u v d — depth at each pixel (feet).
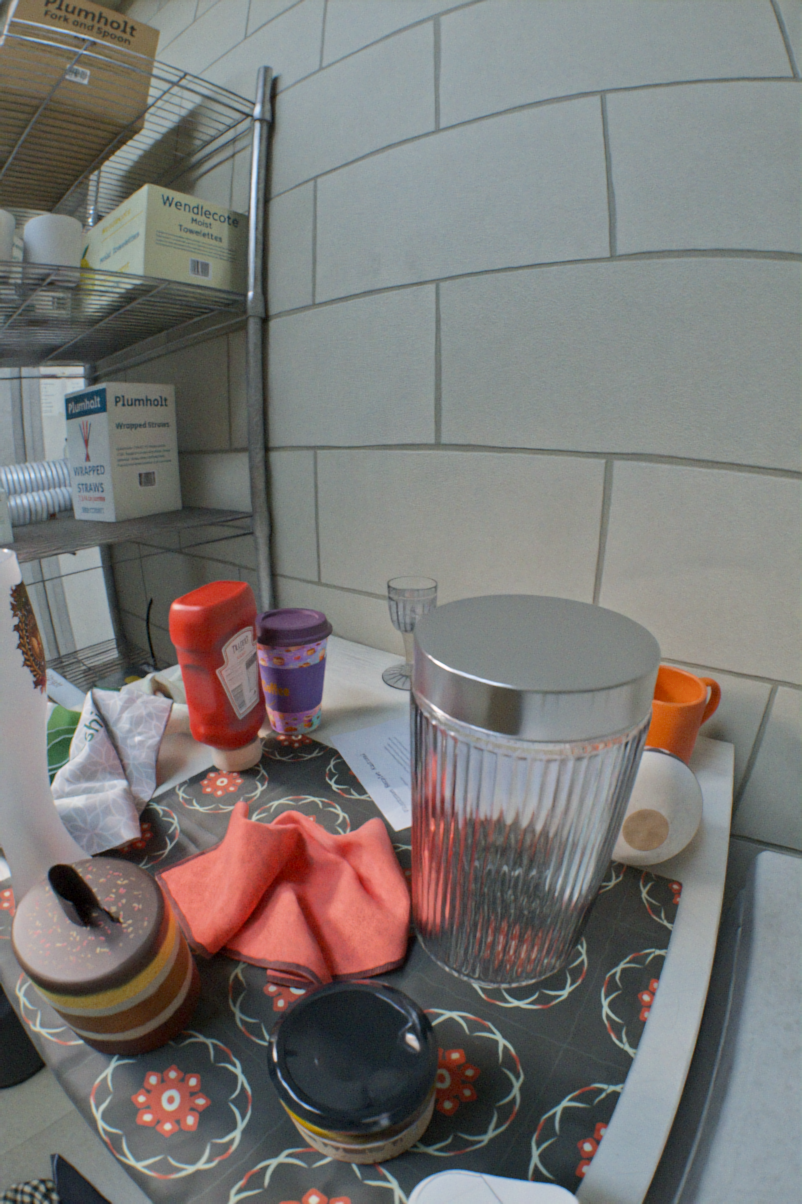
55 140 1.670
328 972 0.739
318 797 1.282
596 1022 0.652
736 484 1.307
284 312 2.131
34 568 5.796
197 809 1.201
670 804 0.889
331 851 1.010
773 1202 0.336
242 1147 0.440
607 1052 0.593
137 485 2.374
